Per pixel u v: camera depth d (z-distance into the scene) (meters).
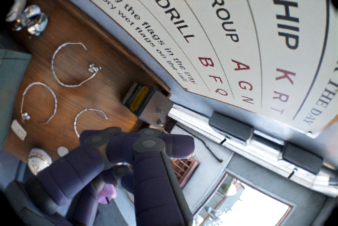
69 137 0.215
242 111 0.199
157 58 0.178
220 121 0.280
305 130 0.086
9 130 0.079
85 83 0.216
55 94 0.173
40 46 0.115
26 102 0.120
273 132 0.182
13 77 0.065
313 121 0.065
